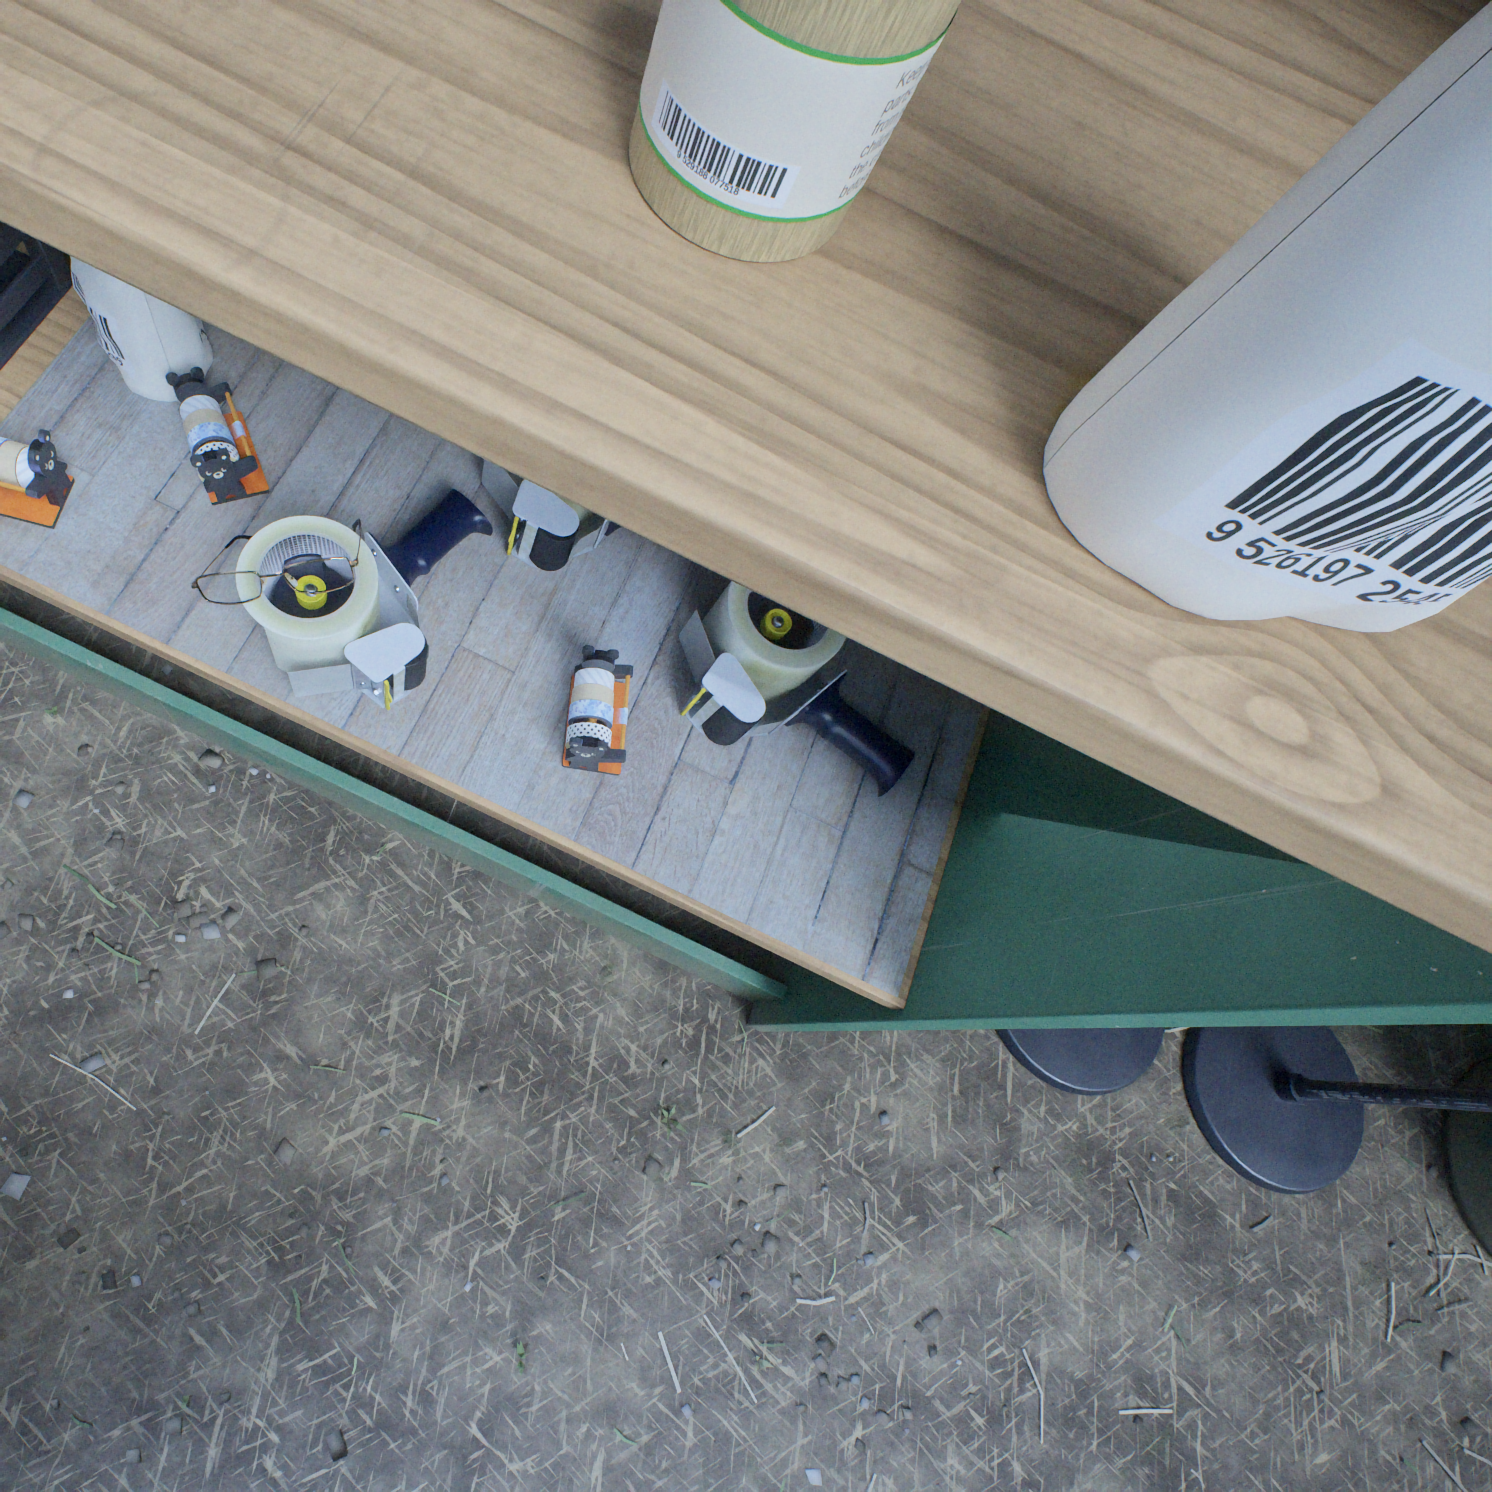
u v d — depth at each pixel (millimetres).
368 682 707
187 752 1027
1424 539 219
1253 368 199
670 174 258
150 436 755
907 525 254
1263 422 205
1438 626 275
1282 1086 1089
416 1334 896
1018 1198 1033
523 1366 900
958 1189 1025
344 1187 924
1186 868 500
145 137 250
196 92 257
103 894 968
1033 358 280
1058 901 595
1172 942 485
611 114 281
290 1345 876
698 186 254
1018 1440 958
